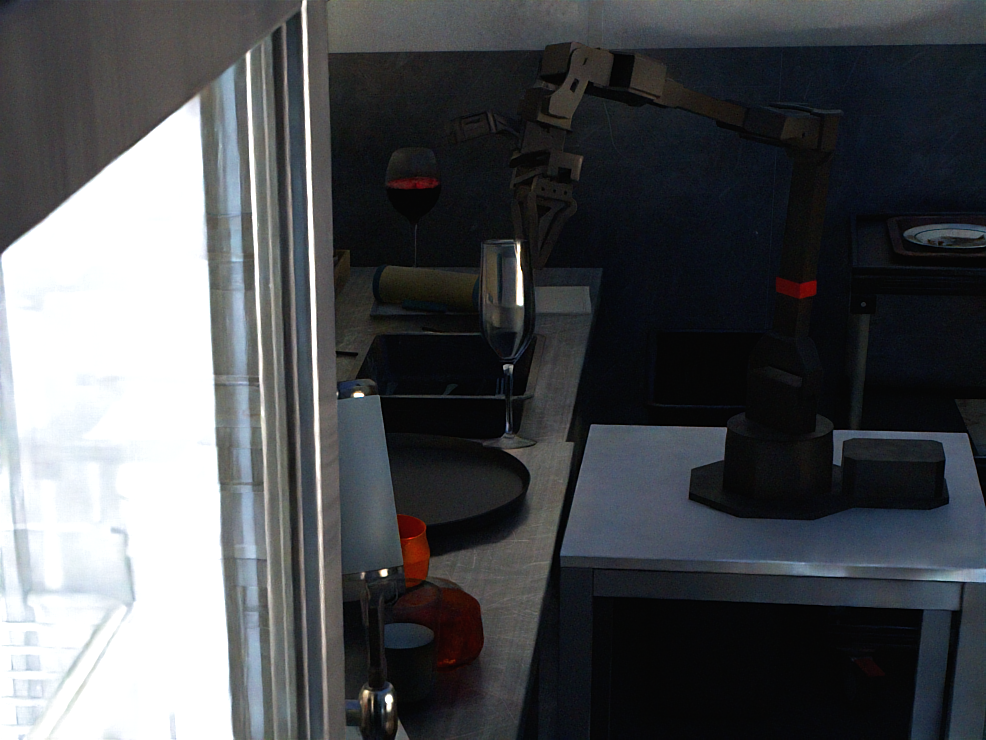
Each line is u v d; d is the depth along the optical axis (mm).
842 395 4295
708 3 4094
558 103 2267
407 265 4416
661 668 4137
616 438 2850
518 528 2587
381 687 1656
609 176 4263
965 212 4163
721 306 4330
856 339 3875
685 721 4162
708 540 2508
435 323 3558
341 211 4395
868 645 4099
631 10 4126
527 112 2286
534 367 3087
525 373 3249
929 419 4142
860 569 2424
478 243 4369
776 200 4221
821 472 2589
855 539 2491
